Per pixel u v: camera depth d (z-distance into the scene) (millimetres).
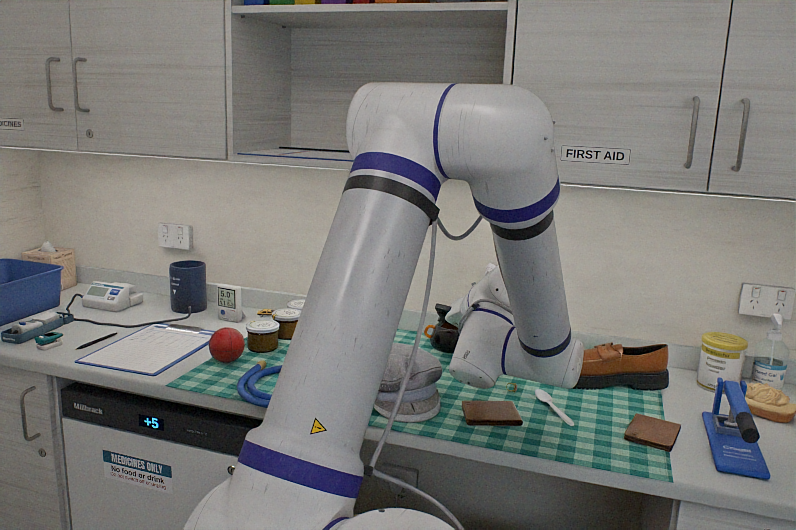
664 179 1322
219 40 1570
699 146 1290
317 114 1855
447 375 1588
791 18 1197
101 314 1938
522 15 1344
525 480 1899
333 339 823
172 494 1571
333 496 777
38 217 2252
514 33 1363
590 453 1246
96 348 1676
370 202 876
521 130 846
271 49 1741
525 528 1930
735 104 1255
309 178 1922
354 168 922
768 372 1507
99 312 1955
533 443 1277
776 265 1579
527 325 1166
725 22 1232
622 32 1292
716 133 1276
